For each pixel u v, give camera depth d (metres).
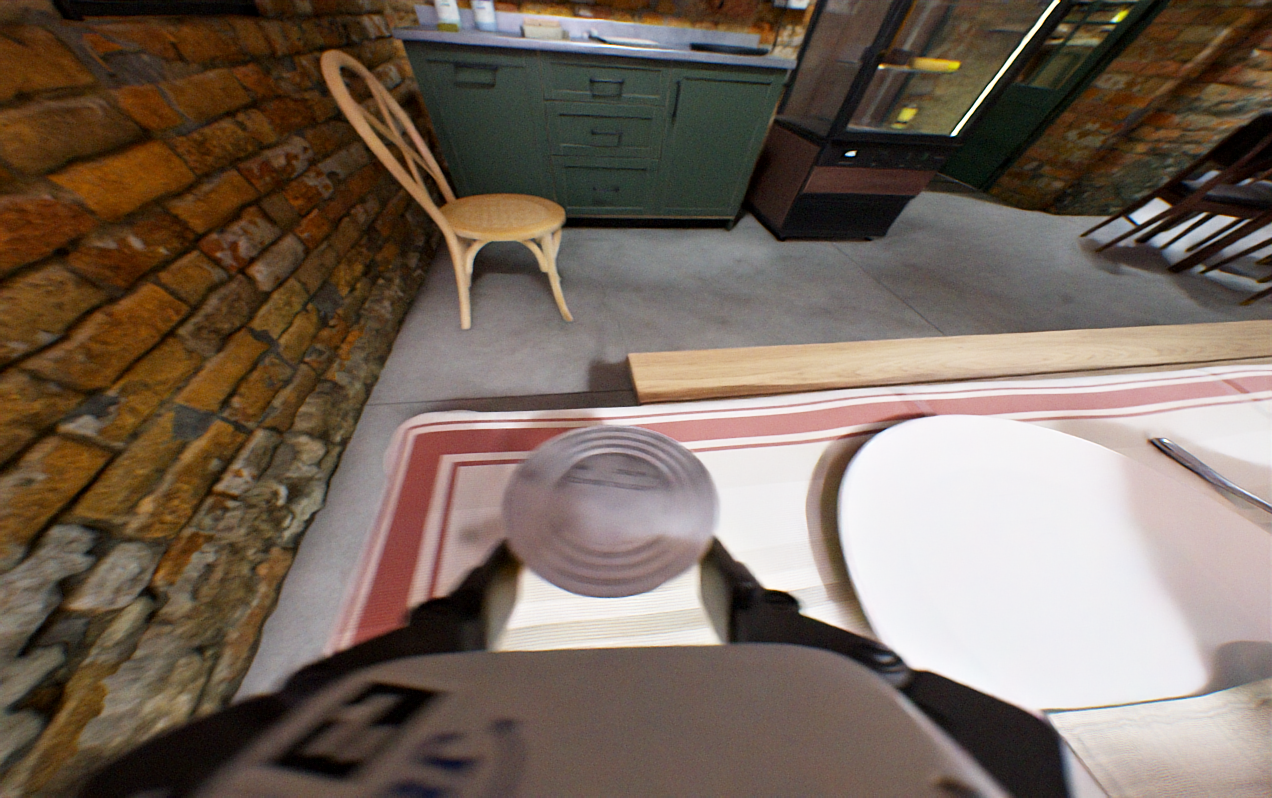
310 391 0.910
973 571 0.200
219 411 0.684
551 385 1.206
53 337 0.472
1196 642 0.183
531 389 1.187
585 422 0.260
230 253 0.733
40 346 0.462
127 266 0.563
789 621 0.086
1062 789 0.054
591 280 1.699
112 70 0.574
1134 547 0.216
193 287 0.659
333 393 0.960
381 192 1.389
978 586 0.195
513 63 1.389
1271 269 2.340
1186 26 2.088
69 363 0.484
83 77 0.530
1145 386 0.330
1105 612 0.190
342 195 1.126
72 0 0.570
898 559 0.199
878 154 1.718
